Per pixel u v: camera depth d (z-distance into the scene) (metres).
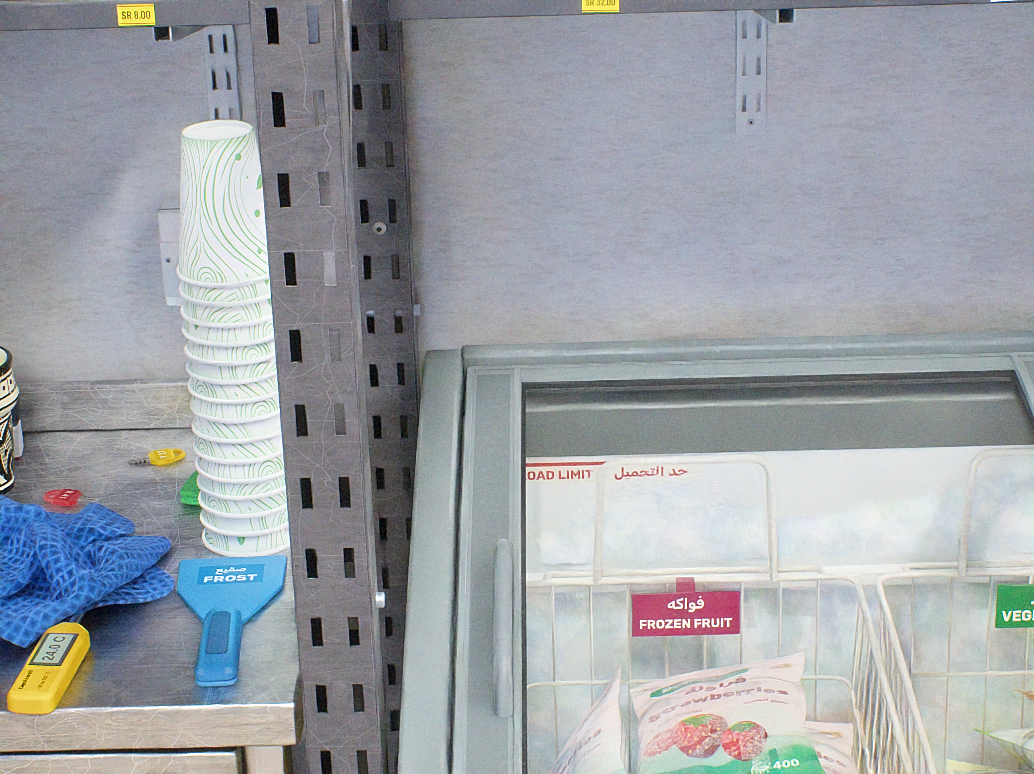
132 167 1.997
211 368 1.741
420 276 2.035
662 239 2.020
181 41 1.953
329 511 1.458
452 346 2.061
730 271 2.032
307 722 1.519
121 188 2.005
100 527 1.819
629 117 1.977
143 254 2.029
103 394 2.014
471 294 2.042
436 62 1.959
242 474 1.772
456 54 1.956
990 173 1.995
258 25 1.335
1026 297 2.040
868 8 1.938
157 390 2.012
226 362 1.732
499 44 1.952
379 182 1.942
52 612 1.674
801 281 2.035
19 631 1.666
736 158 1.991
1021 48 1.951
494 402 1.886
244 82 1.967
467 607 1.653
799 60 1.956
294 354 1.462
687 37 1.949
